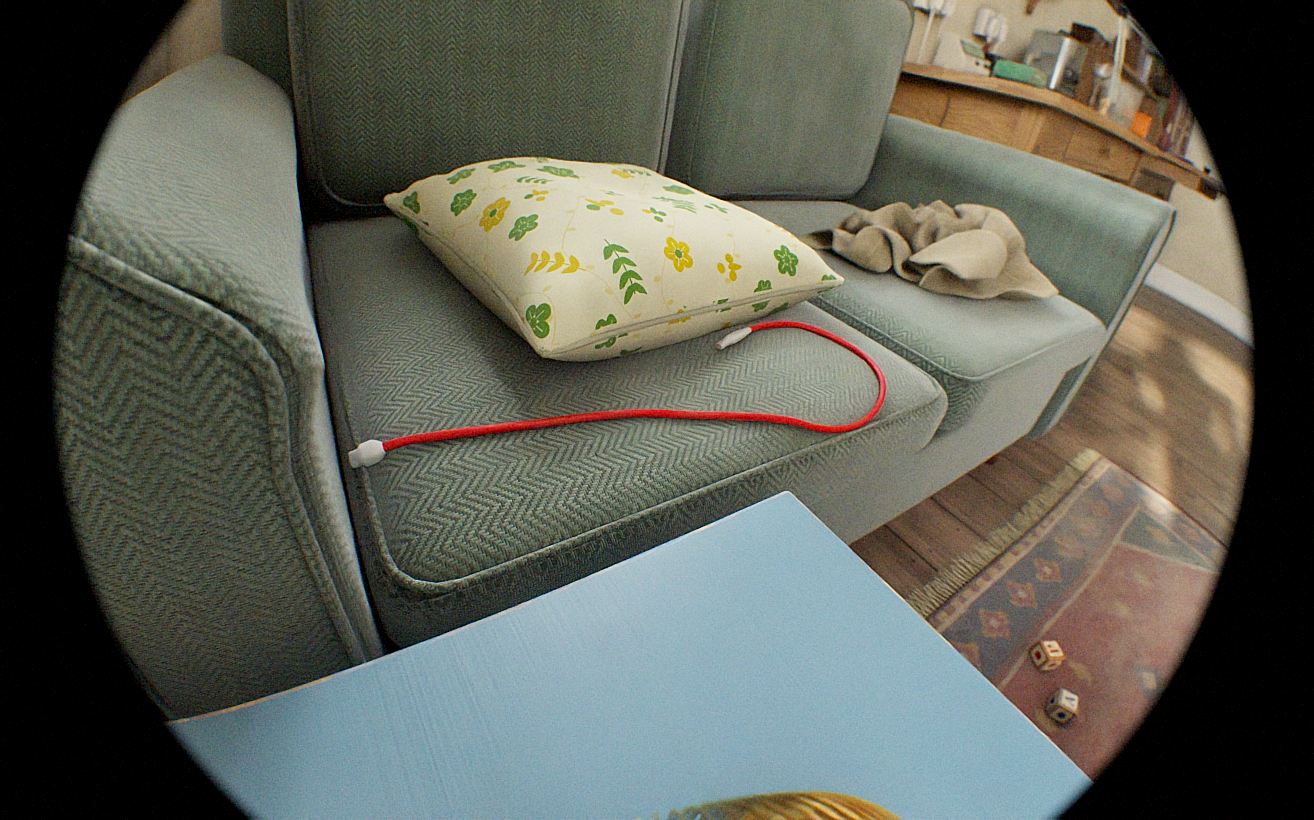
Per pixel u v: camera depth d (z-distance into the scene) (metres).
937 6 1.331
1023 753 0.202
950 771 0.195
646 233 0.435
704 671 0.225
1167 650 0.717
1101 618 0.779
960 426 0.587
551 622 0.235
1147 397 1.557
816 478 0.424
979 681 0.233
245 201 0.214
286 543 0.202
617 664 0.223
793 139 0.942
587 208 0.435
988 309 0.706
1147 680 0.670
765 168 0.947
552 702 0.205
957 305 0.700
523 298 0.380
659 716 0.206
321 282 0.544
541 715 0.200
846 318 0.659
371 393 0.378
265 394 0.164
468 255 0.467
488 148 0.667
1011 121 1.070
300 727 0.177
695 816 0.132
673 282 0.434
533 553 0.298
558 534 0.311
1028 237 0.922
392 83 0.564
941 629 0.743
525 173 0.497
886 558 0.861
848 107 0.962
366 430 0.357
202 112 0.272
